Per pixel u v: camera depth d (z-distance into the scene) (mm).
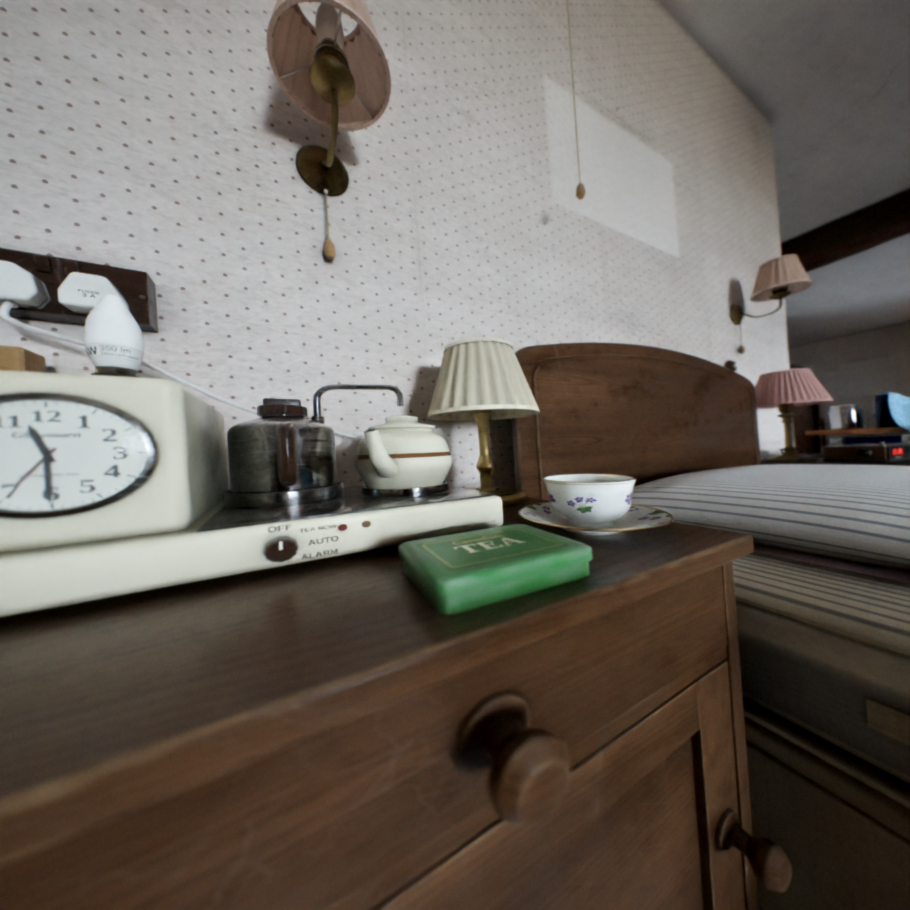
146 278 392
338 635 152
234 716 107
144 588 195
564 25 813
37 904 91
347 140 545
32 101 375
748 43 1147
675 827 249
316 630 157
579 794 192
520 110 733
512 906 176
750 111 1333
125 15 416
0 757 95
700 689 258
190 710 110
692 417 864
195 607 185
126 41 416
